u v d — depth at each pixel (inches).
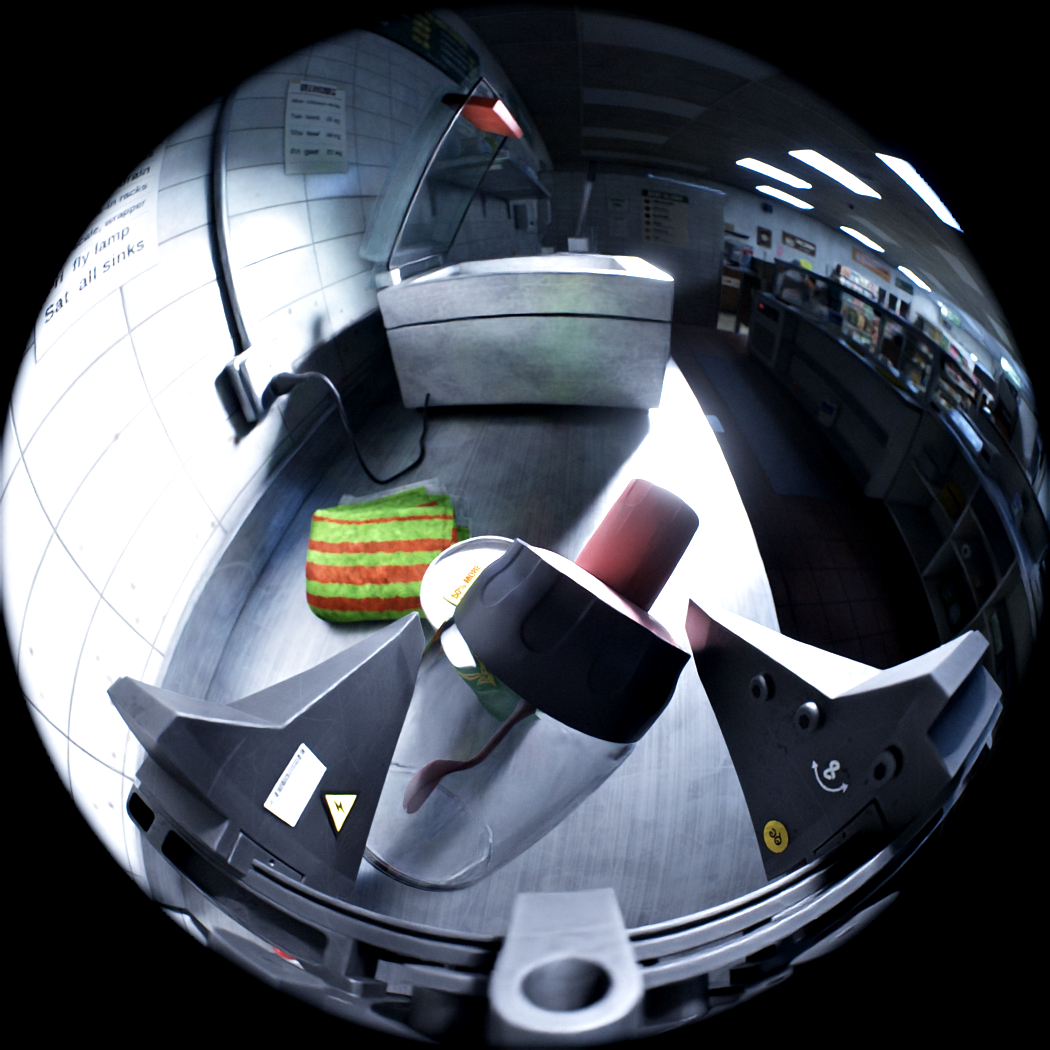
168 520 10.72
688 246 126.58
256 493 16.92
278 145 7.42
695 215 112.13
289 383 15.59
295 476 19.69
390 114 14.92
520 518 18.43
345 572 14.27
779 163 67.65
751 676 2.35
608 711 2.78
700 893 5.85
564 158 172.61
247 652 13.46
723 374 111.31
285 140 7.51
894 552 52.07
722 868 6.40
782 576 53.78
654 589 3.69
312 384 20.98
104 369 4.99
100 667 5.16
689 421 24.01
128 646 7.37
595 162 25.58
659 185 104.35
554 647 2.87
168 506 10.68
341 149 13.03
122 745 4.75
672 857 7.30
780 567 55.13
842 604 47.29
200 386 11.60
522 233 89.22
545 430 23.83
